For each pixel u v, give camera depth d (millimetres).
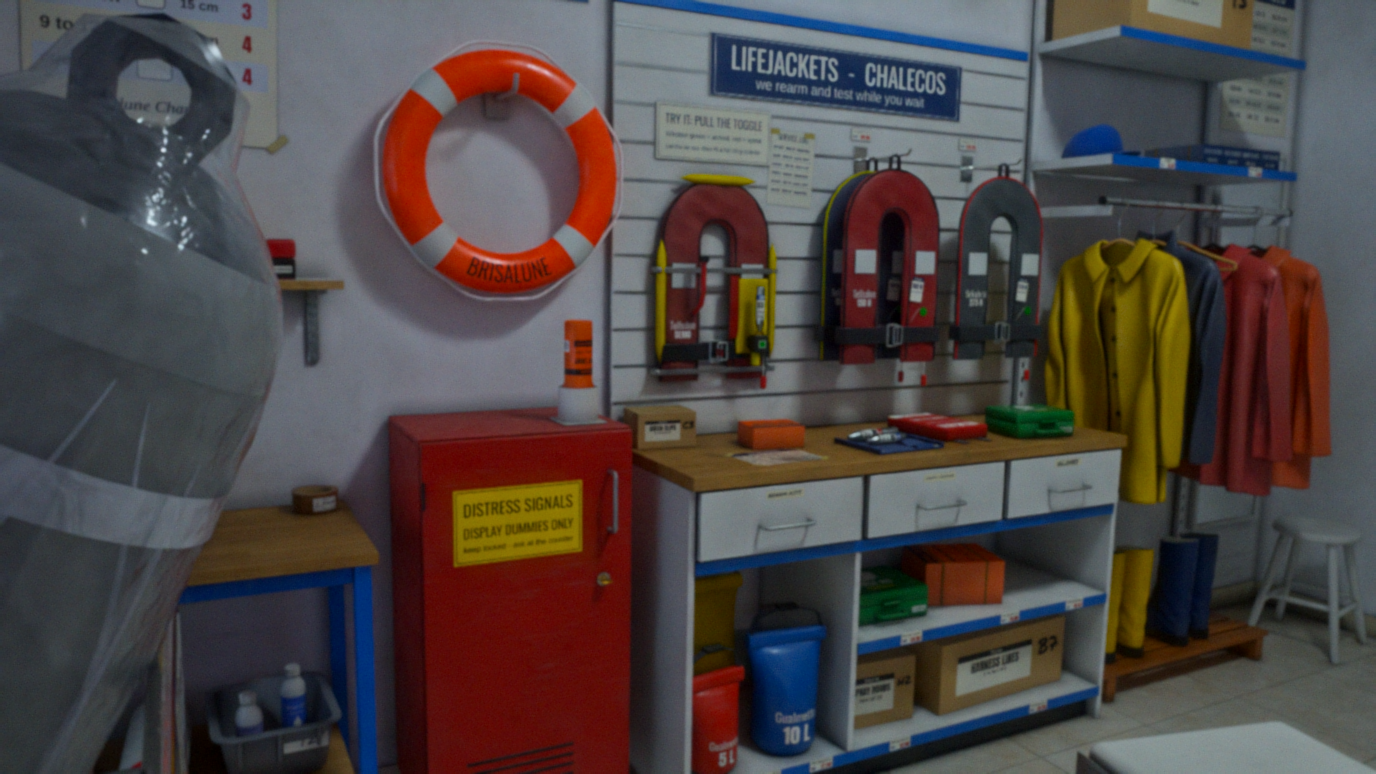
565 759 2370
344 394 2401
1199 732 1569
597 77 2594
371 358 2419
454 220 2471
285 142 2268
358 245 2373
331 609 2387
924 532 2637
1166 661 3285
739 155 2774
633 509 2591
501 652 2262
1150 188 3605
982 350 3050
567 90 2438
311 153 2300
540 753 2338
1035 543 3257
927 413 3039
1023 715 2903
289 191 2288
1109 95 3453
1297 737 1550
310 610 2425
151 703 849
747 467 2399
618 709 2420
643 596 2558
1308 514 3981
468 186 2476
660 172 2677
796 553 2454
